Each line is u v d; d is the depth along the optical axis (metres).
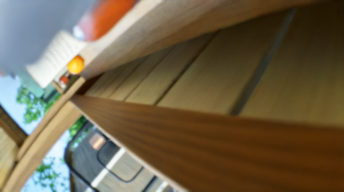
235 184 0.061
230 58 0.213
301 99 0.110
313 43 0.135
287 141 0.059
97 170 3.705
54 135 0.847
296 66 0.133
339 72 0.098
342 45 0.108
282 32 0.190
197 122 0.102
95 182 3.423
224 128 0.085
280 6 0.107
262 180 0.055
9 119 2.699
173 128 0.113
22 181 0.743
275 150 0.060
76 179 4.051
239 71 0.182
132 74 0.483
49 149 0.832
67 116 0.881
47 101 3.030
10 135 2.387
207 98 0.185
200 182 0.072
